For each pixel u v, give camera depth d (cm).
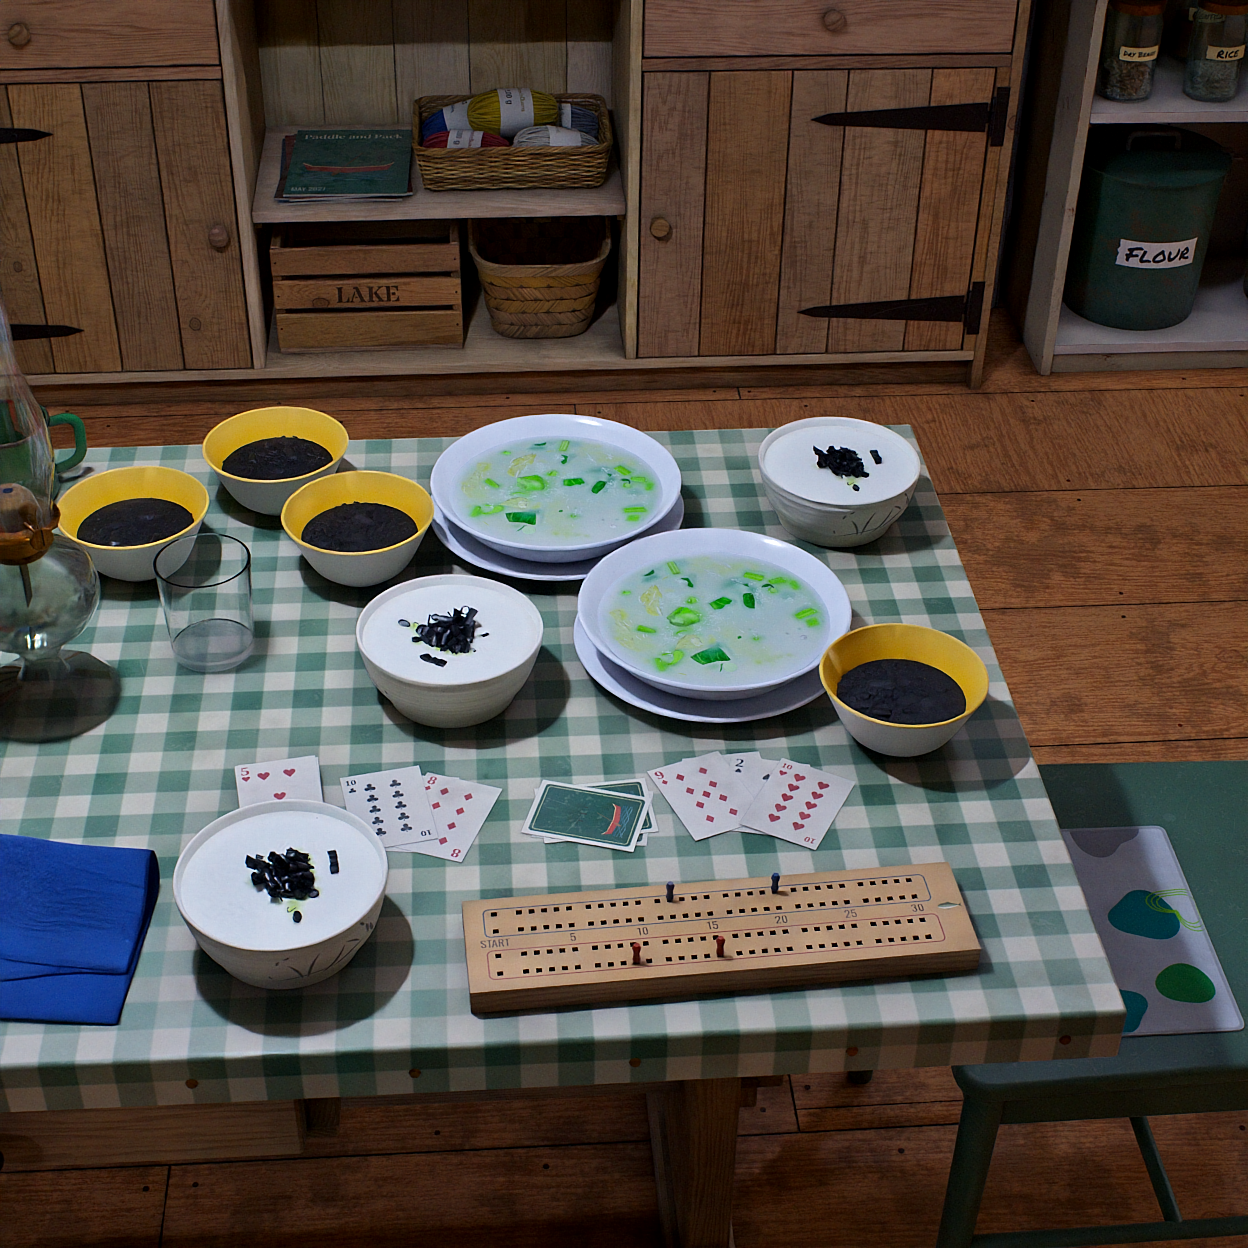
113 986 139.4
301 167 341.6
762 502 190.8
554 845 152.1
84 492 180.7
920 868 147.7
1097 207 355.0
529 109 336.5
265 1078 136.3
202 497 179.7
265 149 351.4
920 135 329.0
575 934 141.8
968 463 338.9
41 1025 136.8
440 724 162.6
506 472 187.6
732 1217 215.1
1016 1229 214.3
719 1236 197.8
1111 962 183.3
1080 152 337.9
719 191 332.3
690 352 350.0
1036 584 310.7
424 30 351.7
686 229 335.9
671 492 183.2
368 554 172.3
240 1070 135.7
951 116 327.2
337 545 177.2
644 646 166.2
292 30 349.8
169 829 152.9
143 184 323.6
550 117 339.0
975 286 346.3
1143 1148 197.6
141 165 321.7
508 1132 223.9
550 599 177.7
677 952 140.6
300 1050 135.5
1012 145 365.1
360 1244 211.6
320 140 350.9
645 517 181.8
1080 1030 139.9
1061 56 342.3
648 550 176.2
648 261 338.9
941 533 187.0
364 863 142.1
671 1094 208.7
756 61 319.3
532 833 152.9
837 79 322.2
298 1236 212.3
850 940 141.7
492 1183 218.3
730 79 320.8
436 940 143.9
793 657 165.3
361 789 156.8
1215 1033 176.8
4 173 320.6
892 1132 224.6
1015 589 309.5
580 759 160.2
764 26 316.0
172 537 173.7
